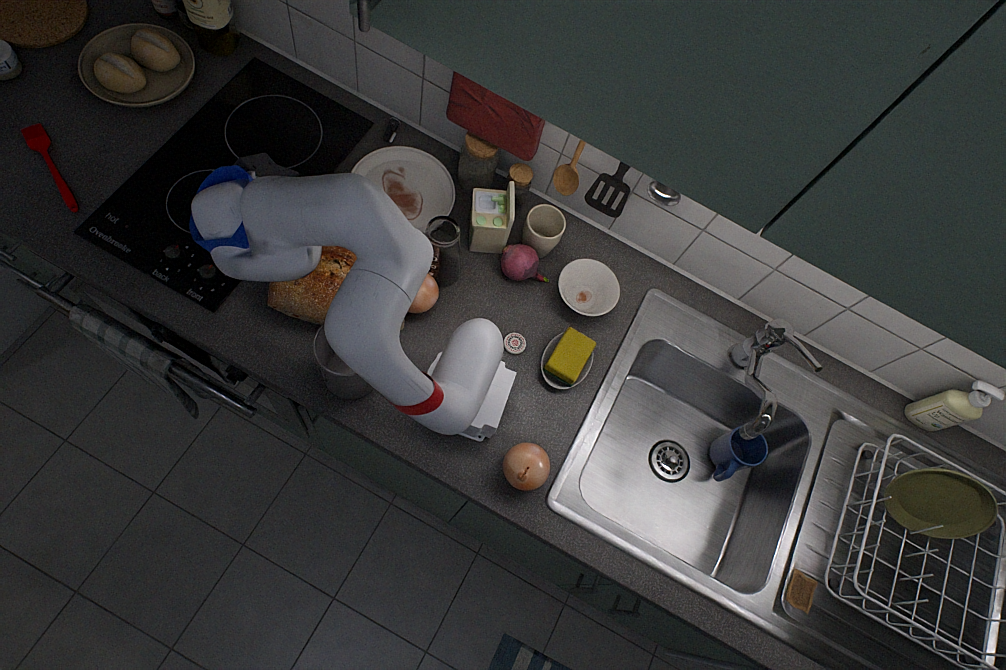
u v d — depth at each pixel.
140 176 1.164
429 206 1.244
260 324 1.102
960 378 1.161
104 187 1.150
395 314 0.698
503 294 1.204
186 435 1.871
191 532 1.776
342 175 0.663
